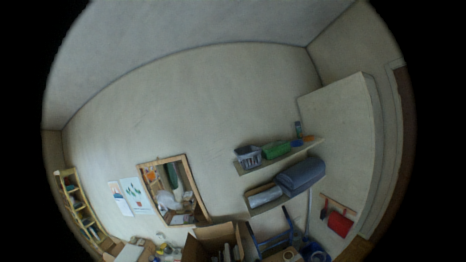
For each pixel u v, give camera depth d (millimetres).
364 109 259
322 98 528
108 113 583
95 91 514
